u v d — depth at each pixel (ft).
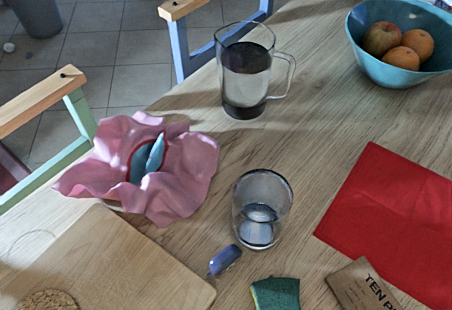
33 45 6.585
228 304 1.661
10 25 6.936
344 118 2.347
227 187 2.031
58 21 6.700
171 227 1.885
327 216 1.926
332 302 1.669
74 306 1.564
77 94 2.217
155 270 1.680
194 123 2.311
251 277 1.734
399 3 2.588
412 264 1.775
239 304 1.661
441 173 2.099
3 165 5.003
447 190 2.028
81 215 1.844
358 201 1.982
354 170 2.103
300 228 1.887
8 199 2.239
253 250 1.789
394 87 2.439
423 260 1.786
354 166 2.120
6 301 1.593
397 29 2.421
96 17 7.118
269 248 1.808
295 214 1.935
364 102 2.434
